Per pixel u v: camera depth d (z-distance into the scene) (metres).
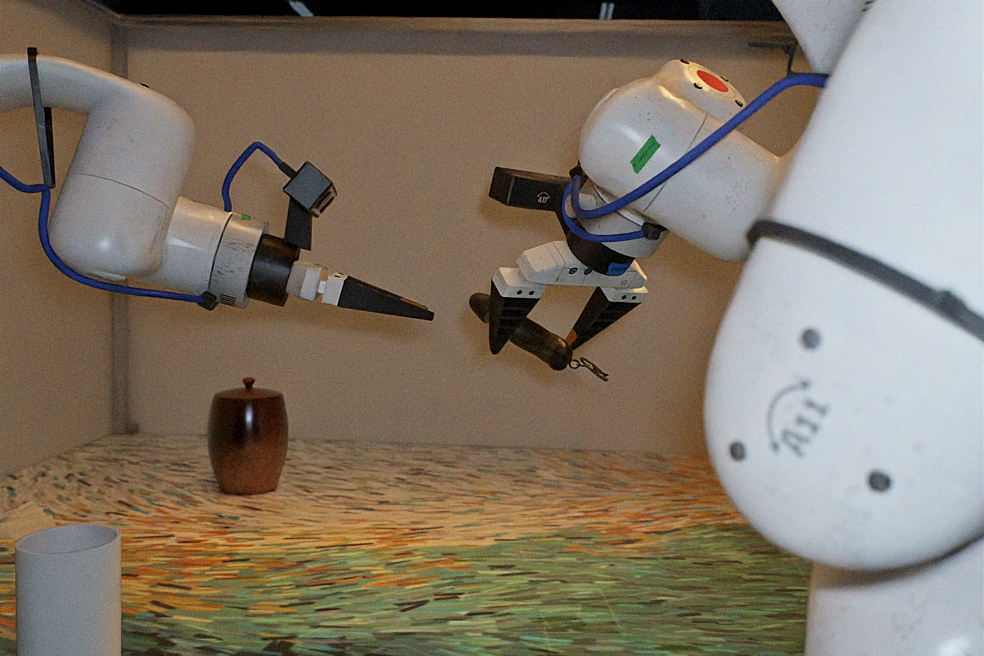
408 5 9.765
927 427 0.223
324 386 1.538
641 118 0.516
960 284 0.214
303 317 1.532
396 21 1.467
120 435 1.537
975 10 0.210
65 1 1.353
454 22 1.462
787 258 0.250
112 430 1.544
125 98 0.598
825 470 0.240
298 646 0.714
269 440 1.164
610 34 1.464
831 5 0.428
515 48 1.478
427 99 1.493
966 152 0.211
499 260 1.504
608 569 0.918
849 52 0.242
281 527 1.032
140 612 0.774
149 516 1.061
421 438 1.534
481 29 1.459
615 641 0.740
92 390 1.471
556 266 0.661
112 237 0.583
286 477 1.271
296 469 1.321
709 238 0.535
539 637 0.744
